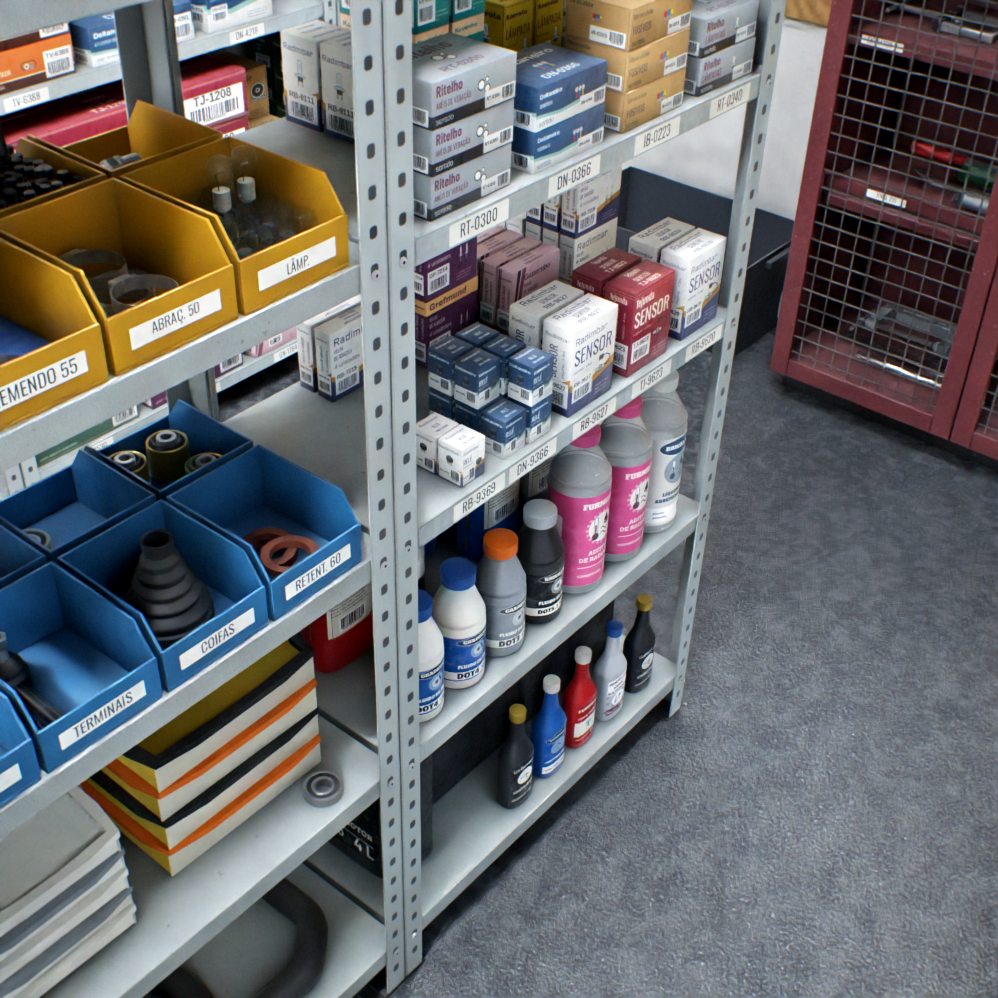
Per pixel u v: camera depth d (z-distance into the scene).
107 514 1.429
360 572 1.394
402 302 1.262
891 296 3.324
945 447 2.990
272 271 1.120
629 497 1.874
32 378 0.971
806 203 2.871
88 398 1.015
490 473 1.530
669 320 1.734
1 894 1.287
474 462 1.504
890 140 3.129
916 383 2.906
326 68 1.396
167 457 1.464
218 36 2.581
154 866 1.491
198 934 1.427
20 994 1.325
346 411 1.627
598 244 1.862
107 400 1.031
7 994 1.302
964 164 3.010
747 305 3.240
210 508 1.397
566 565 1.853
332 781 1.579
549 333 1.583
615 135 1.464
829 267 3.147
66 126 2.410
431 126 1.216
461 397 1.550
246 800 1.516
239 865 1.495
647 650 2.163
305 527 1.432
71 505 1.454
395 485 1.375
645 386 1.732
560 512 1.807
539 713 1.997
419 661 1.613
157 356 1.058
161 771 1.387
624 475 1.850
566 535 1.823
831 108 2.735
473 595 1.661
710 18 1.519
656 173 3.635
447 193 1.274
